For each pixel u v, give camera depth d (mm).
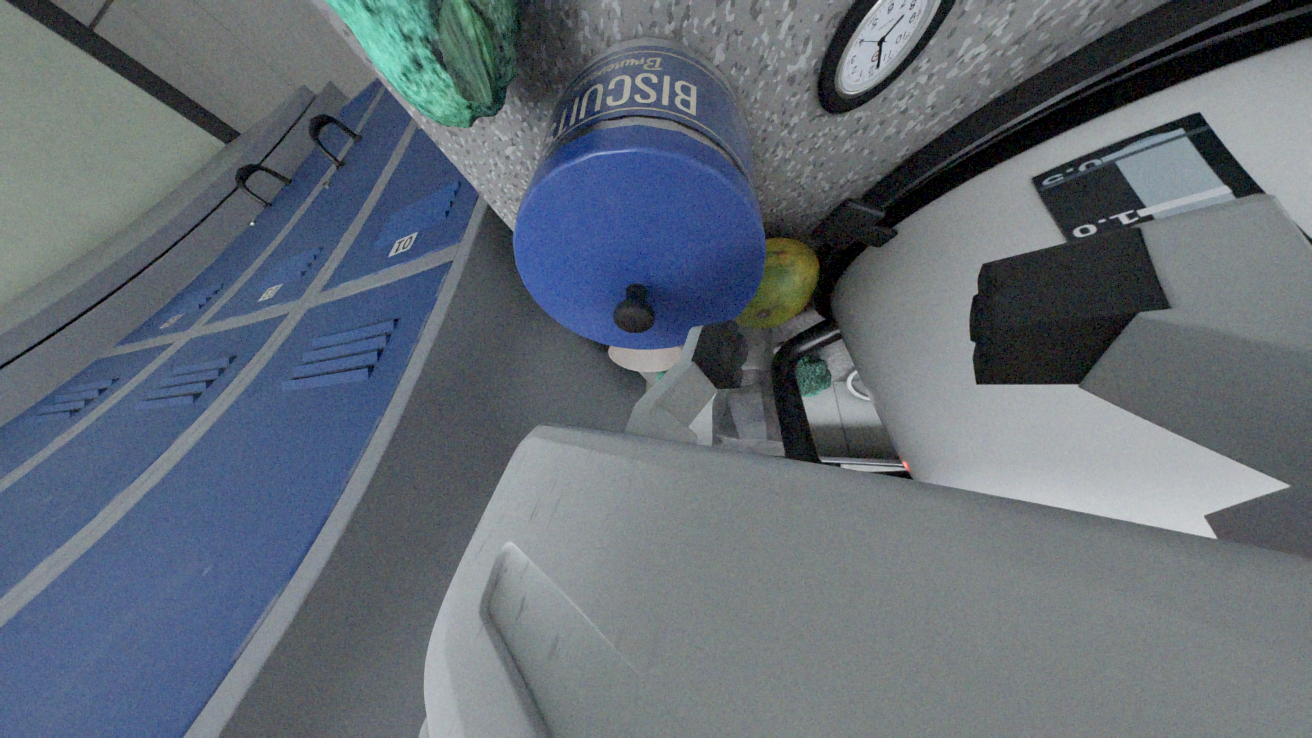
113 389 475
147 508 267
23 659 224
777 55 152
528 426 295
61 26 962
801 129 175
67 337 604
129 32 971
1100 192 143
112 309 631
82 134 940
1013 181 159
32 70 923
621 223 141
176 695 160
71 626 223
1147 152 142
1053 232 146
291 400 266
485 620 72
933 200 179
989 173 167
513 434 276
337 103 941
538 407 311
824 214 219
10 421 555
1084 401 129
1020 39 154
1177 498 117
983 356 55
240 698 145
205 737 142
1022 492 137
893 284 187
